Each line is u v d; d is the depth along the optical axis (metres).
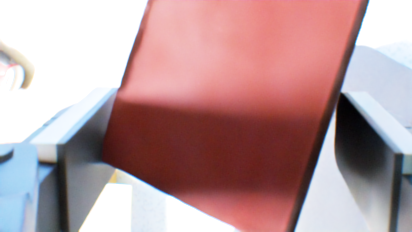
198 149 0.082
